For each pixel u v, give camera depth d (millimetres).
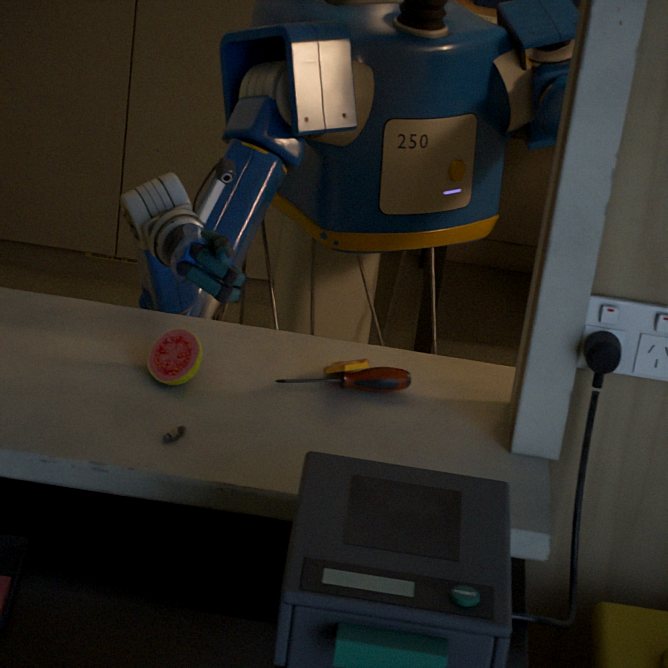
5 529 1902
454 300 4786
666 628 1957
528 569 2070
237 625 1812
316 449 1956
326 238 2783
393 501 1714
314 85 2603
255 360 2110
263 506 1877
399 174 2769
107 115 4431
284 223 3033
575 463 2014
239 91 2725
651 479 2016
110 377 2031
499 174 2888
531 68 2828
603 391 1978
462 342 4584
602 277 1927
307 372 2101
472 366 2167
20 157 4488
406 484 1743
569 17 2823
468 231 2868
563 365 1957
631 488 2022
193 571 1881
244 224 2583
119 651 1752
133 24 4340
